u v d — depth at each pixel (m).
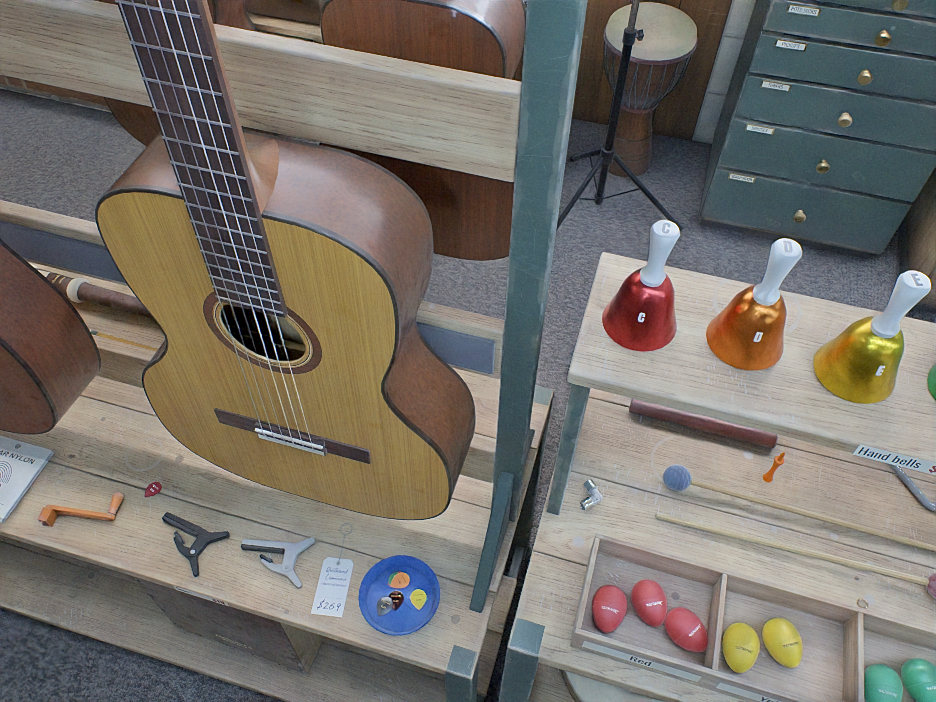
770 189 2.315
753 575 0.981
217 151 0.559
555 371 2.203
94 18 0.692
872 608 0.959
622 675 0.908
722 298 0.817
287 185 0.632
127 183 0.642
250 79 0.692
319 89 0.678
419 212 0.674
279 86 0.689
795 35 2.102
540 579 0.975
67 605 1.697
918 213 2.381
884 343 0.702
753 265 2.456
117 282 1.016
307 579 1.158
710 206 2.423
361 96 0.671
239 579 1.157
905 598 0.967
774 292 0.716
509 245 0.835
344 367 0.741
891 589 0.973
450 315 0.878
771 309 0.724
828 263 2.463
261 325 0.896
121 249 0.701
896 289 0.666
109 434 1.303
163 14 0.483
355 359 0.725
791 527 1.021
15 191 2.622
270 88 0.693
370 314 0.667
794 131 2.152
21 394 0.925
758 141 2.206
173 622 1.630
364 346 0.705
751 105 2.130
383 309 0.656
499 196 0.782
